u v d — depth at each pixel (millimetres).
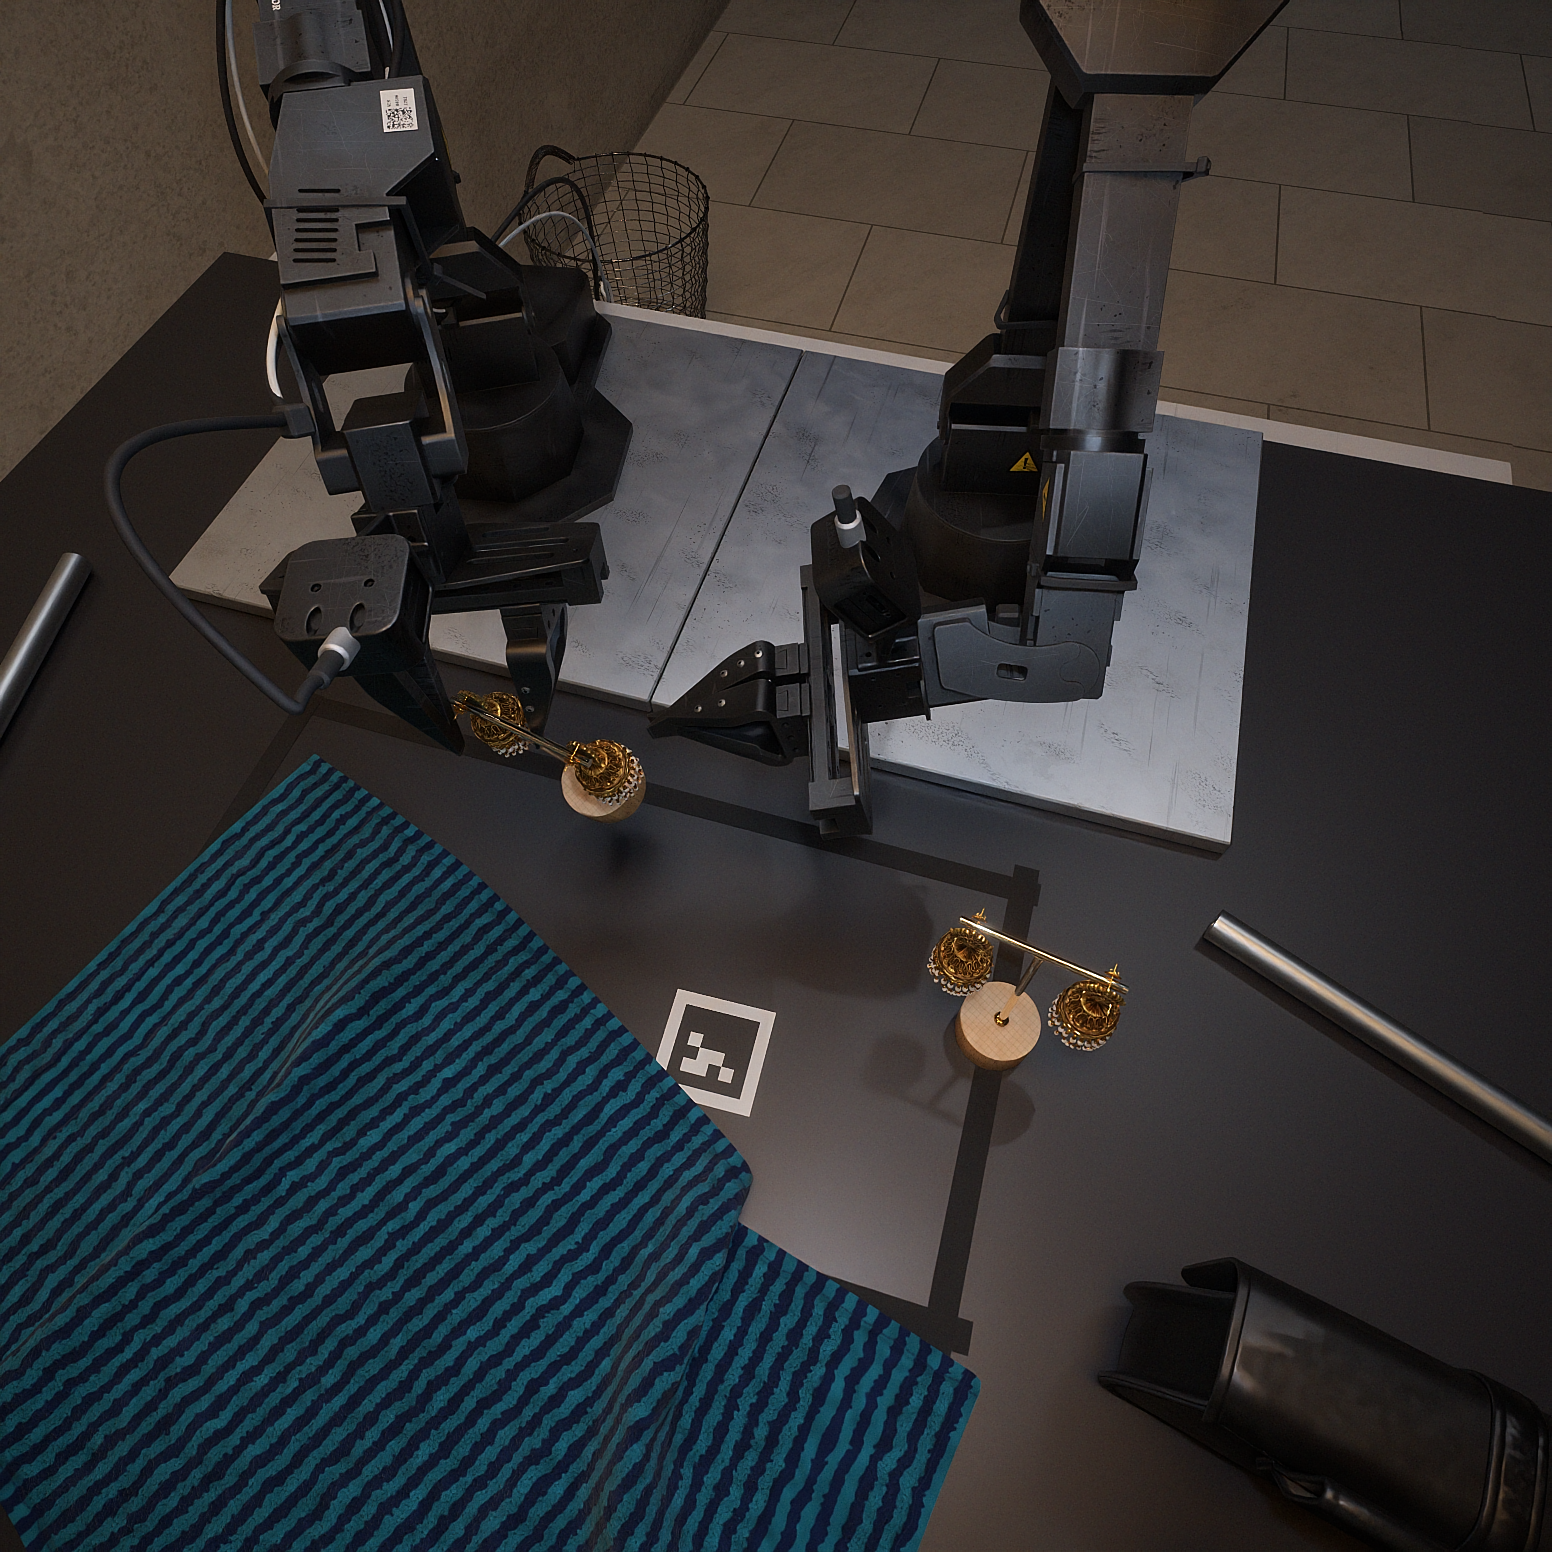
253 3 1275
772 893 659
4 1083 599
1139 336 427
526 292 724
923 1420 505
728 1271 541
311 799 696
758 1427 505
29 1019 623
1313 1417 375
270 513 821
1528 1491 359
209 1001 623
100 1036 613
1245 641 739
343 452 391
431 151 391
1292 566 797
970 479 697
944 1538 484
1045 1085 593
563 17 2002
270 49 408
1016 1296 537
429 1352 524
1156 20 387
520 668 462
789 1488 491
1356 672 743
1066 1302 535
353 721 734
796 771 707
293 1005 621
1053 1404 511
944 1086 594
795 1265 542
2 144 1018
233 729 732
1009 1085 593
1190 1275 470
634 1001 623
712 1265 521
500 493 803
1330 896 652
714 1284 520
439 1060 602
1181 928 642
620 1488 472
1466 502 829
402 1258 547
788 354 915
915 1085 594
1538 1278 537
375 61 424
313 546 371
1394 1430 371
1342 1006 593
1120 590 427
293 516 819
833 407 877
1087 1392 514
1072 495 417
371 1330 530
